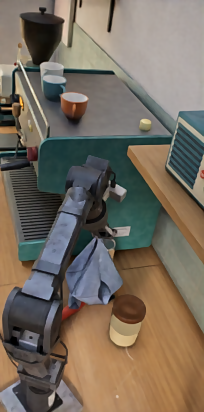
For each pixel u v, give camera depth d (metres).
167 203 0.862
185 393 1.023
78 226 0.711
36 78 1.441
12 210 1.393
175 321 1.207
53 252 0.686
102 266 1.124
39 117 1.182
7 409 0.916
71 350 1.080
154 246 1.460
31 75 1.460
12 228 1.454
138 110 1.322
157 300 1.266
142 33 1.451
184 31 1.184
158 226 1.418
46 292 0.643
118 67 1.669
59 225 0.719
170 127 1.287
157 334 1.160
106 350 1.094
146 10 1.408
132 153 1.022
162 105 1.345
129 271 1.354
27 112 1.274
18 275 1.273
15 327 0.677
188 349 1.132
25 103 1.300
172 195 0.875
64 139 1.066
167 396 1.010
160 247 1.415
